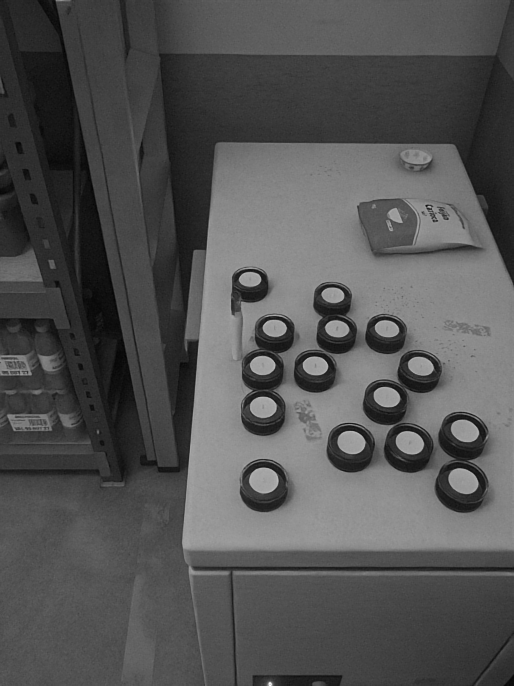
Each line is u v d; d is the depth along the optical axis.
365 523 0.834
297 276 1.171
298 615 0.966
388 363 1.027
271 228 1.270
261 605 0.939
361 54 1.482
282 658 1.099
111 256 1.333
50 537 1.728
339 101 1.562
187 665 1.511
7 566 1.671
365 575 0.870
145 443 1.808
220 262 1.196
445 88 1.541
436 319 1.098
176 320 1.925
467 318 1.100
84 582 1.644
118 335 1.868
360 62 1.495
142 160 1.565
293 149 1.479
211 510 0.845
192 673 1.499
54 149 1.651
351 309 1.112
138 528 1.748
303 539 0.819
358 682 1.191
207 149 1.652
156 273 1.672
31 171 1.124
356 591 0.906
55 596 1.619
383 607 0.946
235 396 0.977
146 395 1.619
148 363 1.533
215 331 1.072
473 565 0.848
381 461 0.900
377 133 1.622
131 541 1.722
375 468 0.892
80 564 1.677
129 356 1.551
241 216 1.297
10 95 1.027
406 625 0.995
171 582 1.647
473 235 1.227
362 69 1.507
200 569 0.866
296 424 0.942
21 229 1.391
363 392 0.985
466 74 1.517
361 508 0.849
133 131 1.126
